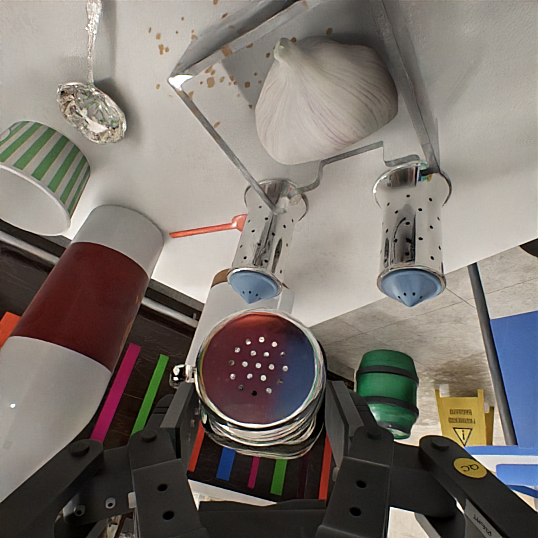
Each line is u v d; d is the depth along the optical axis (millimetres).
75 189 291
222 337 149
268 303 379
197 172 294
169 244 386
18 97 269
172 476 94
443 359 2206
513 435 582
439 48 189
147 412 1762
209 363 145
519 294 1563
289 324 150
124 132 264
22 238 1736
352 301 405
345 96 164
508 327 632
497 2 169
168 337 1953
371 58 173
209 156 278
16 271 1675
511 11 171
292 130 178
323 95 164
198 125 257
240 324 151
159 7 200
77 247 320
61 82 251
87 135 272
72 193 288
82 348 280
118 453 118
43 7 212
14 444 249
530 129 213
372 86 169
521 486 884
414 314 1859
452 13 176
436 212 236
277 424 133
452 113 215
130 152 291
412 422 2079
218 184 301
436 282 214
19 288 1658
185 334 2010
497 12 172
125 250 328
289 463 2074
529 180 240
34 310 287
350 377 2556
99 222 334
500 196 255
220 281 395
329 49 166
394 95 176
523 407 584
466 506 94
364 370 2216
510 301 1615
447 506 111
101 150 295
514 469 830
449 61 193
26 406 252
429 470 109
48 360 265
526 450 775
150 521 80
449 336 1969
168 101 246
